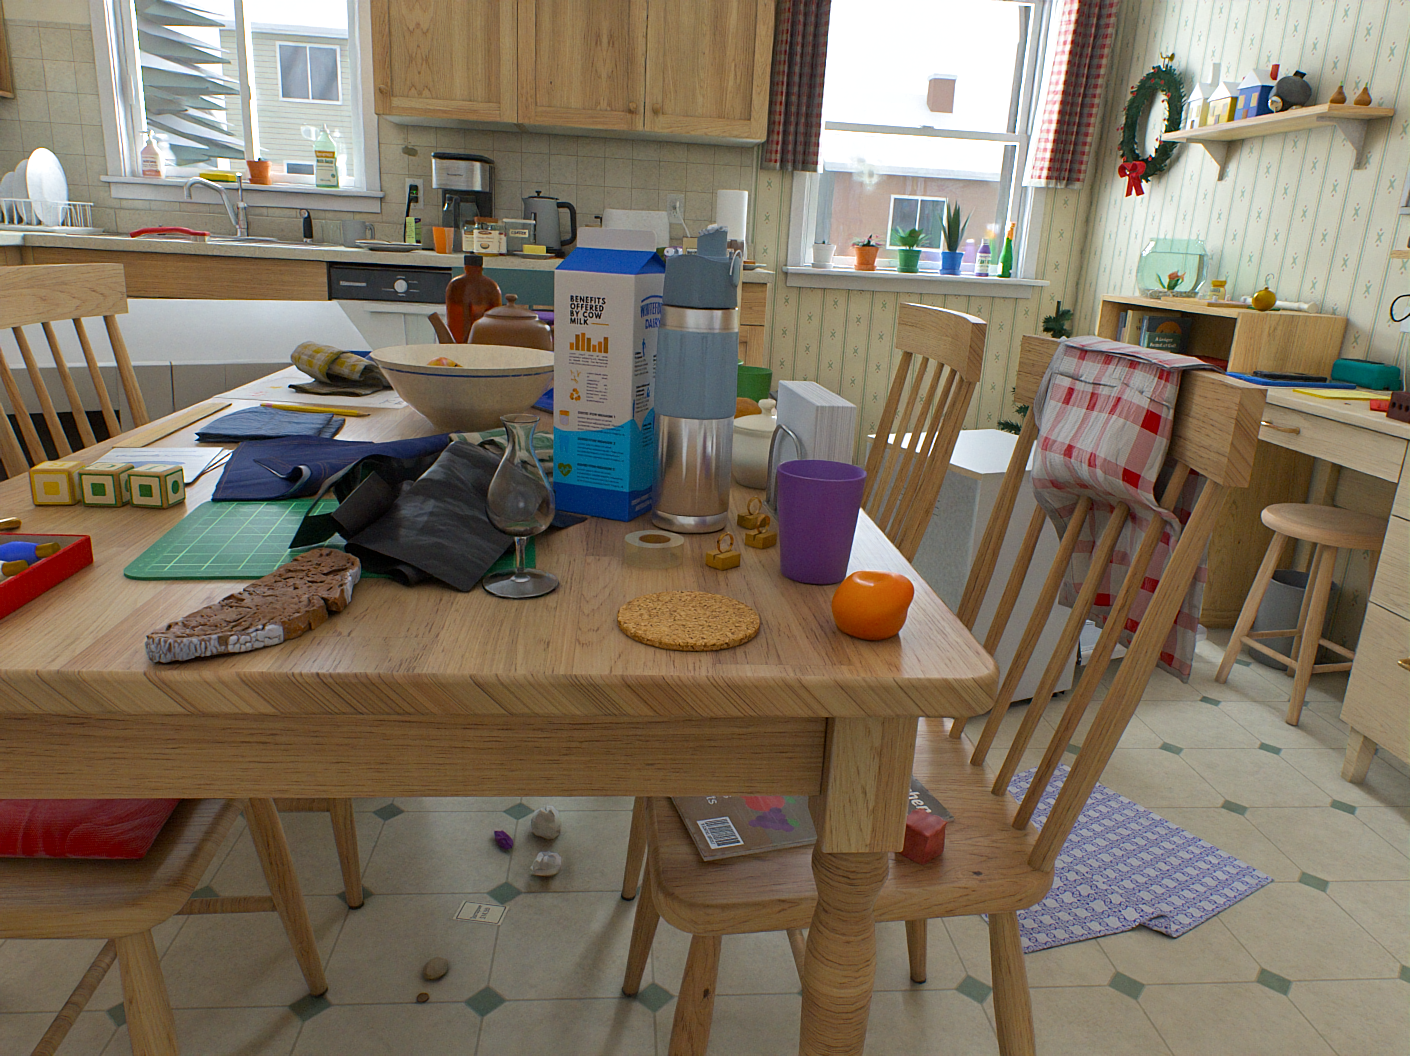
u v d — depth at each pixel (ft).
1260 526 9.086
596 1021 4.284
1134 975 4.739
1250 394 2.534
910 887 2.939
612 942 4.767
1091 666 3.101
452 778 2.222
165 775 2.156
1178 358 2.949
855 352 13.677
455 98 11.379
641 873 5.294
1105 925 5.068
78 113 11.959
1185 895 5.350
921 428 5.282
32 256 10.573
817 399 2.866
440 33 11.176
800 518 2.505
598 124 11.576
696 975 3.001
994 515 3.892
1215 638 9.094
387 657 1.997
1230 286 10.266
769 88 12.477
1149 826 5.986
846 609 2.191
